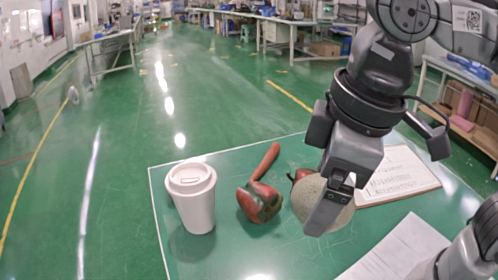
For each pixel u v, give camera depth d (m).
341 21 4.109
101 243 1.260
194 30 8.850
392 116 0.141
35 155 2.025
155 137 2.306
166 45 6.437
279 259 0.421
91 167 1.897
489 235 0.160
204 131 2.384
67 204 1.502
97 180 1.758
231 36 7.127
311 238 0.458
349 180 0.576
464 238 0.210
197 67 4.278
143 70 4.356
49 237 1.215
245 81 3.565
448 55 2.216
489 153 1.593
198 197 0.402
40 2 4.672
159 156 2.045
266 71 3.974
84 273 1.056
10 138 2.352
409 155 0.668
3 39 2.745
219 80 3.628
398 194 0.534
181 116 2.664
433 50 4.417
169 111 2.780
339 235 0.458
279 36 4.307
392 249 0.393
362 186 0.165
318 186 0.224
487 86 1.452
